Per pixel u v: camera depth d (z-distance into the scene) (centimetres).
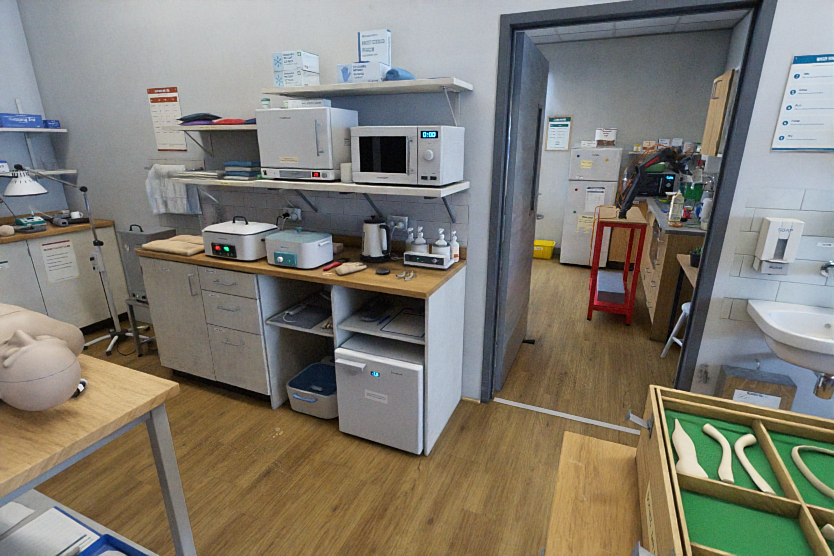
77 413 104.6
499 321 258.7
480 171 223.6
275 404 255.5
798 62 163.6
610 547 81.4
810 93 164.7
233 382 259.9
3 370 92.3
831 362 153.7
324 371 276.1
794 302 185.9
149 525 178.8
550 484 200.3
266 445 225.7
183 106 290.5
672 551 59.1
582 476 98.5
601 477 98.3
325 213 268.7
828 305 181.5
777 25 163.3
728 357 202.2
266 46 252.5
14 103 332.8
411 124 231.1
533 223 317.5
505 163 223.1
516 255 266.5
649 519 78.0
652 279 375.9
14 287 299.3
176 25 273.9
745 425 90.6
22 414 104.2
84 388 115.1
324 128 208.7
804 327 177.0
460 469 209.4
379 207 252.4
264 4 245.4
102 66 310.0
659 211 402.5
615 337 349.7
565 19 190.3
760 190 179.6
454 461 214.6
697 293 204.3
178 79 285.7
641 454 96.3
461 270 233.8
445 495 194.1
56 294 323.5
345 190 208.1
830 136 165.9
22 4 324.7
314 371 275.5
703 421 91.8
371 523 179.9
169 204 306.7
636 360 313.3
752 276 189.3
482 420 246.0
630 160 535.4
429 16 211.9
